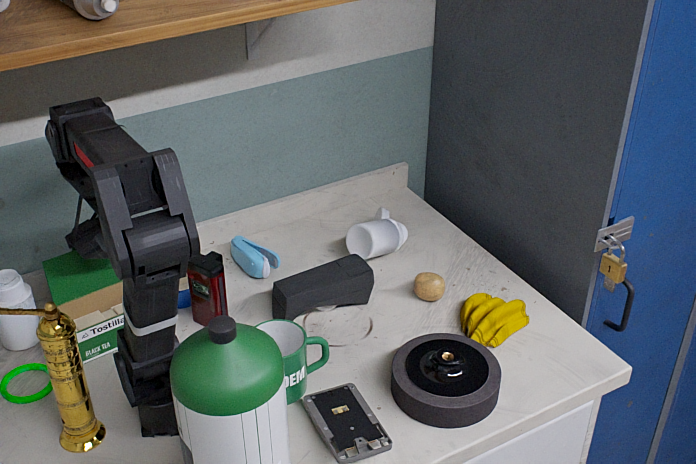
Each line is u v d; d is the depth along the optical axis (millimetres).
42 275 1344
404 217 1566
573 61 1237
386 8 1443
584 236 1327
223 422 899
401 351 1207
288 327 1187
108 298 1306
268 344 933
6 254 1313
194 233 885
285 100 1432
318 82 1447
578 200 1315
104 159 883
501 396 1193
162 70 1292
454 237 1513
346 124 1523
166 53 1282
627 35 1135
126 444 1121
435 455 1106
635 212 1315
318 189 1550
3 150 1228
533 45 1301
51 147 1127
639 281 1423
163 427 1118
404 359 1193
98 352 1250
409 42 1504
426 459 1100
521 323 1305
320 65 1433
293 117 1457
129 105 1293
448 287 1395
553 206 1371
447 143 1582
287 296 1271
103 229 881
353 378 1222
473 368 1175
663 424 1752
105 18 1055
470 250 1480
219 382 886
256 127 1429
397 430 1141
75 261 1253
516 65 1349
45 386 1208
